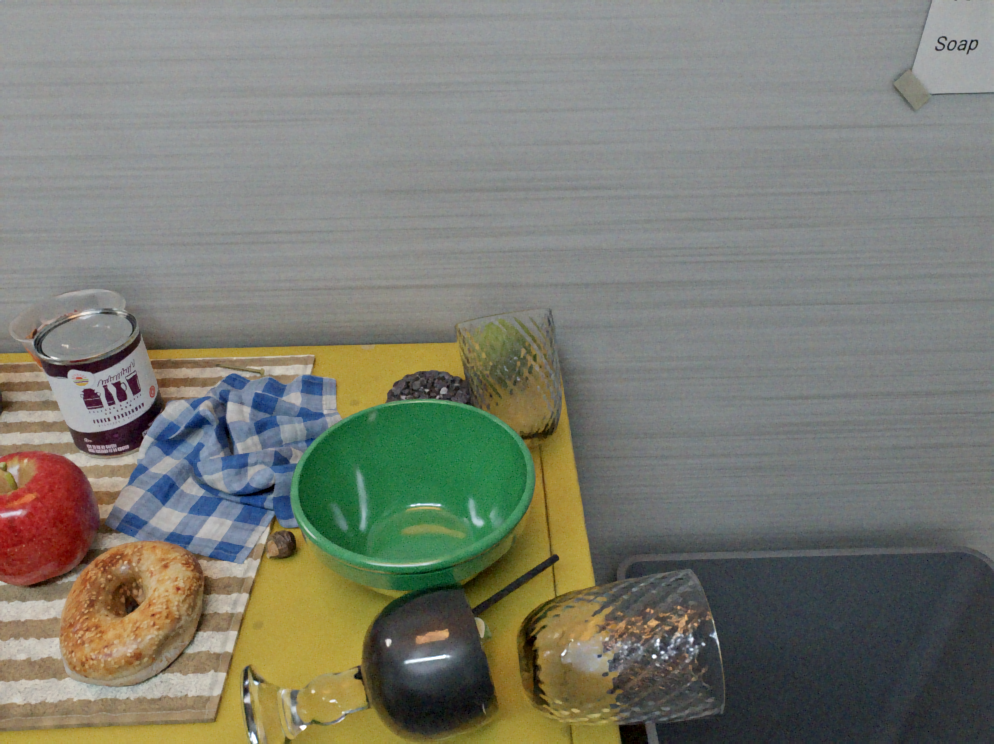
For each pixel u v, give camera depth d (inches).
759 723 44.97
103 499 23.81
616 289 30.18
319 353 30.33
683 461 35.45
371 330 30.90
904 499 37.29
